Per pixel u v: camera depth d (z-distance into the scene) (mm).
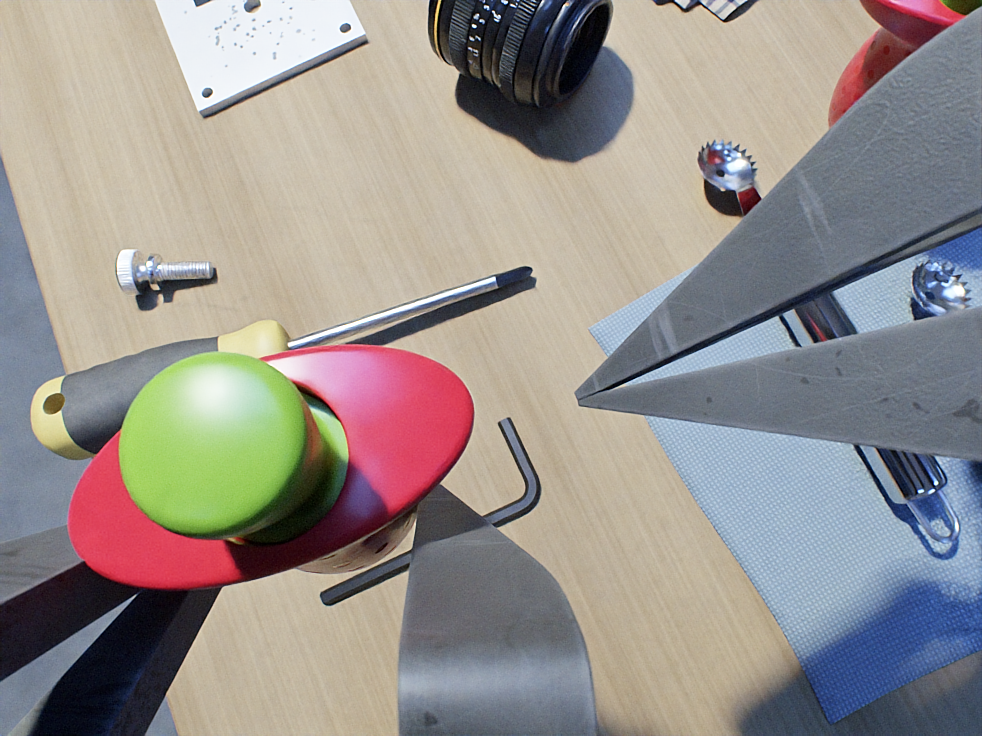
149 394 74
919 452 79
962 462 251
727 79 293
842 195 81
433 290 285
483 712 65
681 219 282
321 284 290
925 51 74
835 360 84
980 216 105
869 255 80
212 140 310
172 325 292
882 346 80
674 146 289
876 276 268
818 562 248
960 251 267
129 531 92
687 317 95
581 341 274
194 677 260
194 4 321
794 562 249
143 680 107
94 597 95
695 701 243
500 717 65
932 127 75
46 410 258
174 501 71
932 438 78
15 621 81
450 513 114
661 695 244
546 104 280
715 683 243
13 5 338
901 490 236
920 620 241
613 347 272
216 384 74
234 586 266
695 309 94
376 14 316
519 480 265
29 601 83
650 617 250
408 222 292
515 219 288
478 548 97
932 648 238
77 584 91
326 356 97
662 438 263
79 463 1128
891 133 77
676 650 247
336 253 292
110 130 316
